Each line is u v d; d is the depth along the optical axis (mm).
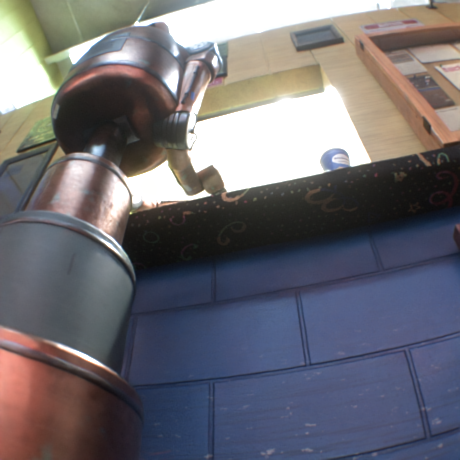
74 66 1066
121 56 1014
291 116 2335
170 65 1105
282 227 1012
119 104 1004
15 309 477
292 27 2102
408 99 1123
